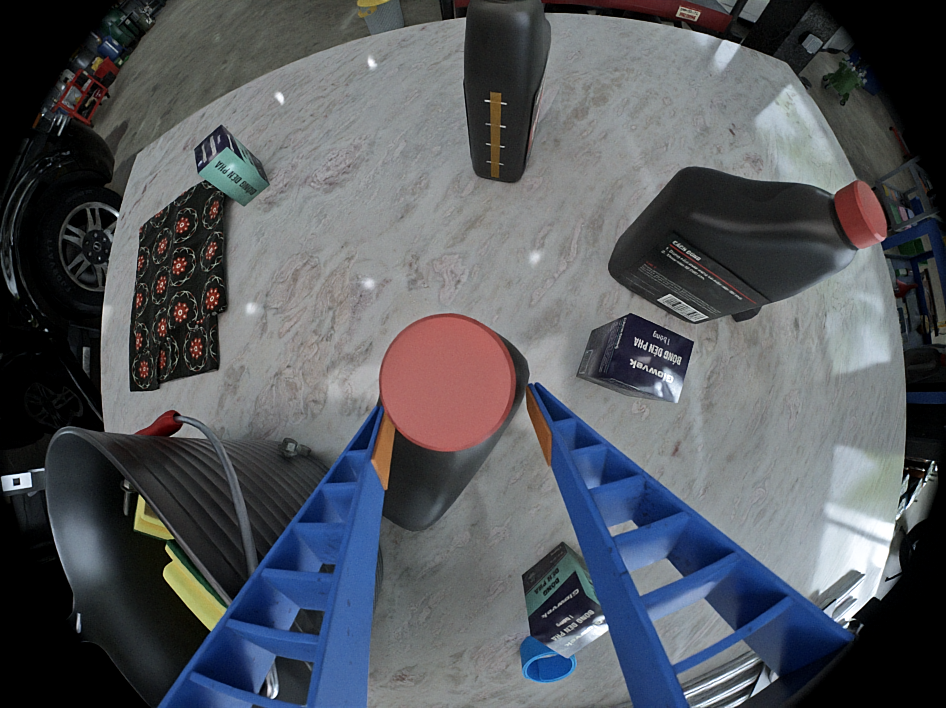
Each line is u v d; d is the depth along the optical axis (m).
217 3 1.857
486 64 0.176
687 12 0.356
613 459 0.072
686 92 0.333
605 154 0.328
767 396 0.284
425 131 0.346
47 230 0.622
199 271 0.339
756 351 0.291
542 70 0.199
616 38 0.351
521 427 0.303
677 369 0.207
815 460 0.265
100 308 1.012
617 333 0.228
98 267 0.993
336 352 0.324
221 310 0.334
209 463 0.162
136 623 0.137
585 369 0.281
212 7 1.854
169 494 0.107
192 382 0.336
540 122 0.338
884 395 0.255
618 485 0.062
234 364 0.332
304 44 1.460
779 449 0.275
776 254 0.139
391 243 0.332
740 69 0.334
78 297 0.859
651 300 0.297
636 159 0.325
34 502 0.489
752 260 0.157
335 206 0.343
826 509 0.252
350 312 0.327
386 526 0.301
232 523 0.128
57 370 0.602
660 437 0.292
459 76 0.355
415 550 0.296
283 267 0.340
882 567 0.201
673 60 0.341
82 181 0.853
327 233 0.340
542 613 0.208
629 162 0.325
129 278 0.369
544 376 0.307
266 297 0.338
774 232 0.131
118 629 0.114
